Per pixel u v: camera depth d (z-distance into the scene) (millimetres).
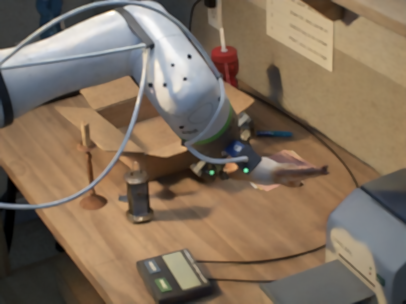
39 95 1362
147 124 2221
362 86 1993
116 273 1718
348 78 2031
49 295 2786
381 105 1952
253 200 1921
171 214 1886
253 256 1750
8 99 1321
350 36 1981
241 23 2383
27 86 1341
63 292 2744
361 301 1599
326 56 2078
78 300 2755
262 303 1627
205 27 2567
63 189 1984
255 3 2294
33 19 3176
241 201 1919
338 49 2035
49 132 2212
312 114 2204
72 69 1375
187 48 1399
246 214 1876
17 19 3145
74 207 1920
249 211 1885
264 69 2345
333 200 1909
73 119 2033
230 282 1683
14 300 2769
